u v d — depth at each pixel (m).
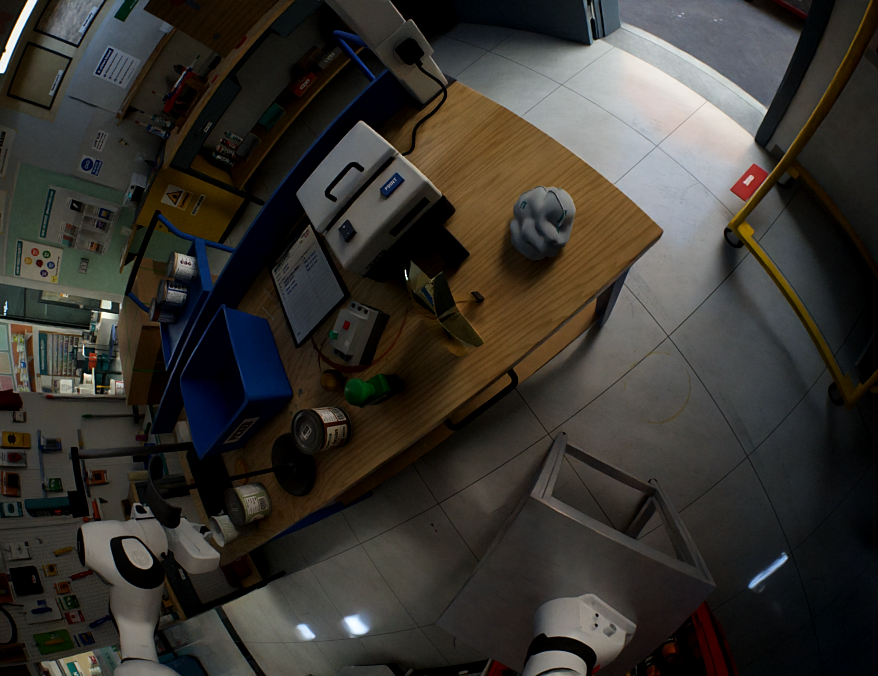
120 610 0.220
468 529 1.282
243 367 0.522
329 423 0.485
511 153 0.444
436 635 1.278
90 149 1.234
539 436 1.197
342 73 2.045
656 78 1.017
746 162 0.837
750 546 0.716
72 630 0.510
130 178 1.684
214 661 2.760
